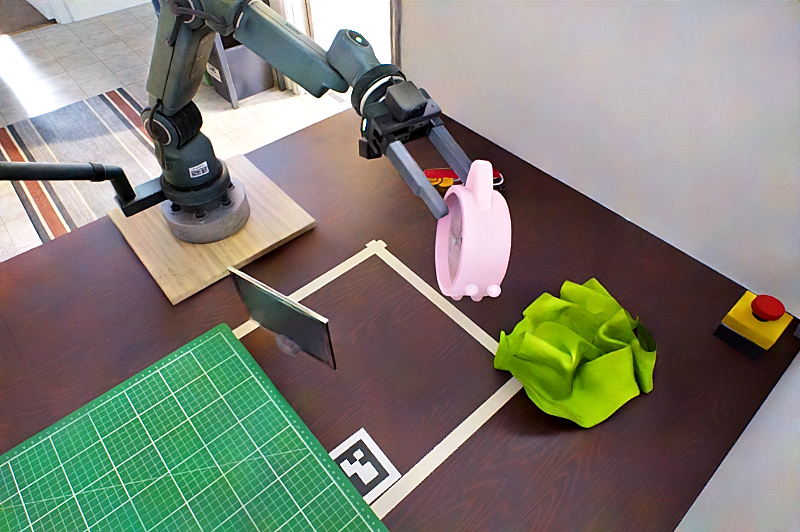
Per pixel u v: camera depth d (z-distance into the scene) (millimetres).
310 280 848
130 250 895
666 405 696
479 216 450
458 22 1020
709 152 770
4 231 2027
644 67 780
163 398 700
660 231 907
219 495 614
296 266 869
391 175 1039
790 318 729
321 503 607
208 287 838
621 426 675
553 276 854
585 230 929
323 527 590
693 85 739
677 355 750
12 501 609
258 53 606
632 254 888
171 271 841
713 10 672
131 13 3479
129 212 831
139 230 908
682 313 802
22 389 712
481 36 993
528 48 924
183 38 617
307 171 1048
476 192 457
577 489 621
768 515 352
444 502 611
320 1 2446
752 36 654
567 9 828
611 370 660
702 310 806
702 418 683
